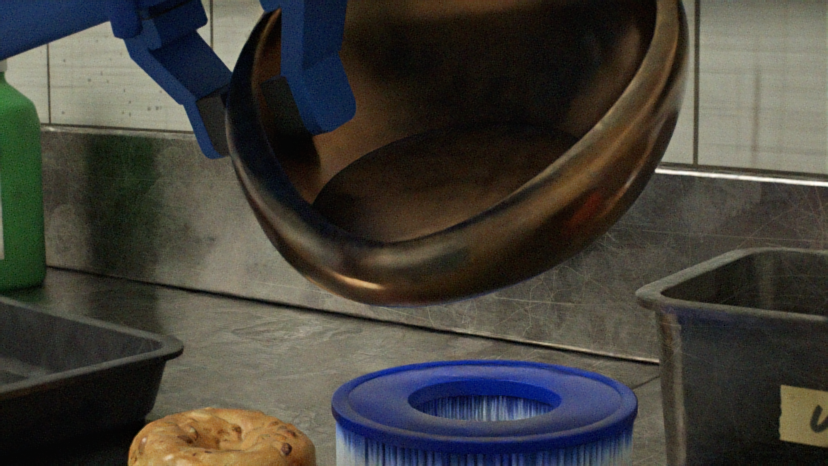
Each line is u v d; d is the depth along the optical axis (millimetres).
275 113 367
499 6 391
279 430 623
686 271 606
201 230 1065
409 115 390
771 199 785
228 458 594
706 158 824
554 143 367
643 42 362
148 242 1103
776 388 528
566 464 443
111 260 1134
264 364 855
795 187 775
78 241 1156
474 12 394
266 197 329
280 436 613
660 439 698
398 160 375
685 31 340
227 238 1049
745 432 540
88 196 1141
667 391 560
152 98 1103
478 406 518
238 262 1045
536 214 304
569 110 374
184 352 886
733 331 534
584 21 379
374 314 973
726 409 543
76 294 1069
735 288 637
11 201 1068
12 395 645
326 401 774
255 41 375
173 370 841
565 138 368
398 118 389
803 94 781
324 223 315
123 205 1116
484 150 371
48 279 1130
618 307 855
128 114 1123
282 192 328
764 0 788
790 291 656
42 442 679
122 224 1119
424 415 466
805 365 520
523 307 897
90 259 1150
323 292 998
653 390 789
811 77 777
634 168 321
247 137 348
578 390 495
